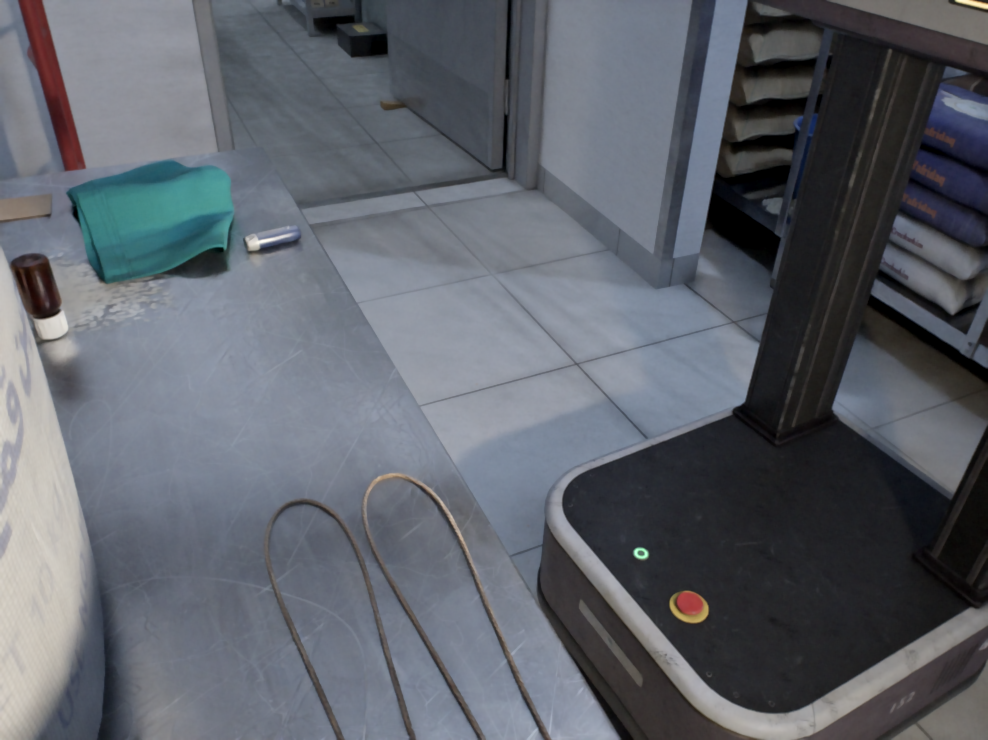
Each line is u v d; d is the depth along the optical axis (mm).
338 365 593
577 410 1766
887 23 661
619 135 2184
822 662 985
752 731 919
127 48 1995
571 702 384
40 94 1972
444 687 388
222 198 772
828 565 1106
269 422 540
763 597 1060
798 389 1263
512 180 2740
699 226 2129
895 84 997
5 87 1935
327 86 3480
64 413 542
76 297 656
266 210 794
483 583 438
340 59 3801
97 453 512
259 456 514
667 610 1040
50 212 775
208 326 629
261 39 4036
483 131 2752
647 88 2025
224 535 461
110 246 722
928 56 885
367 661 399
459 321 2036
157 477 496
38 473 306
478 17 2585
